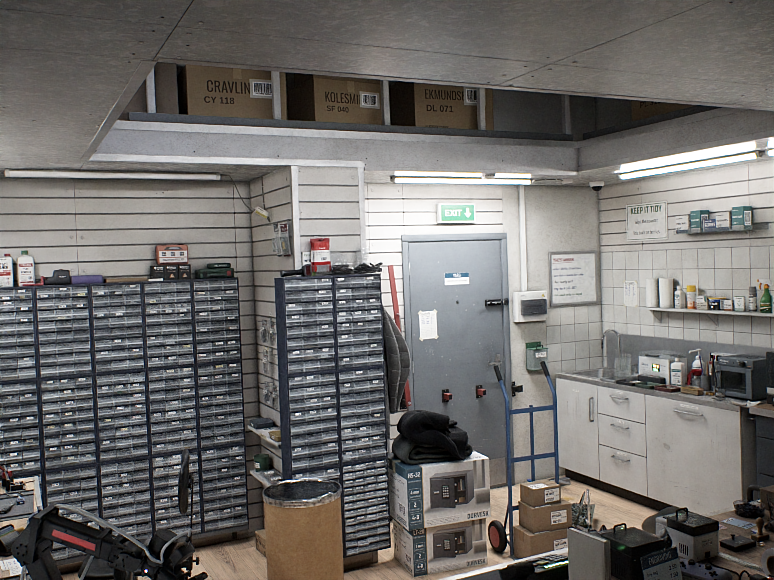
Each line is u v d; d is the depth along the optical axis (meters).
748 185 5.297
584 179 5.992
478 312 6.113
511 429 6.247
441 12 1.817
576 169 5.414
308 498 3.975
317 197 4.566
